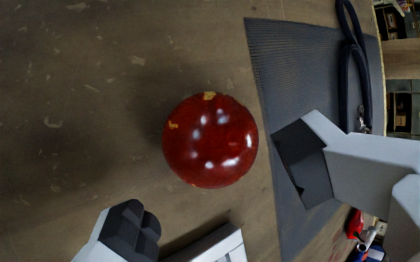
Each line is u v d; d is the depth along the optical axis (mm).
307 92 161
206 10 103
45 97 64
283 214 150
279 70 139
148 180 91
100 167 78
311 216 177
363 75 231
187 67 100
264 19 128
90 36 72
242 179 125
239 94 120
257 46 123
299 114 150
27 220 58
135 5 82
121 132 83
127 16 80
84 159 74
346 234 247
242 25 118
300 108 156
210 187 76
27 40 56
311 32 160
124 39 81
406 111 2788
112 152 81
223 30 111
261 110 130
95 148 77
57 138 67
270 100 130
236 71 117
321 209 196
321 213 198
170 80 95
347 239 282
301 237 178
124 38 81
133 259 54
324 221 201
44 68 62
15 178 56
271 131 134
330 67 186
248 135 74
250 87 124
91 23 72
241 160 72
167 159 76
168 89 95
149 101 90
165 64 93
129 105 85
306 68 158
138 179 89
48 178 65
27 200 59
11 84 54
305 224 179
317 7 171
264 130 134
